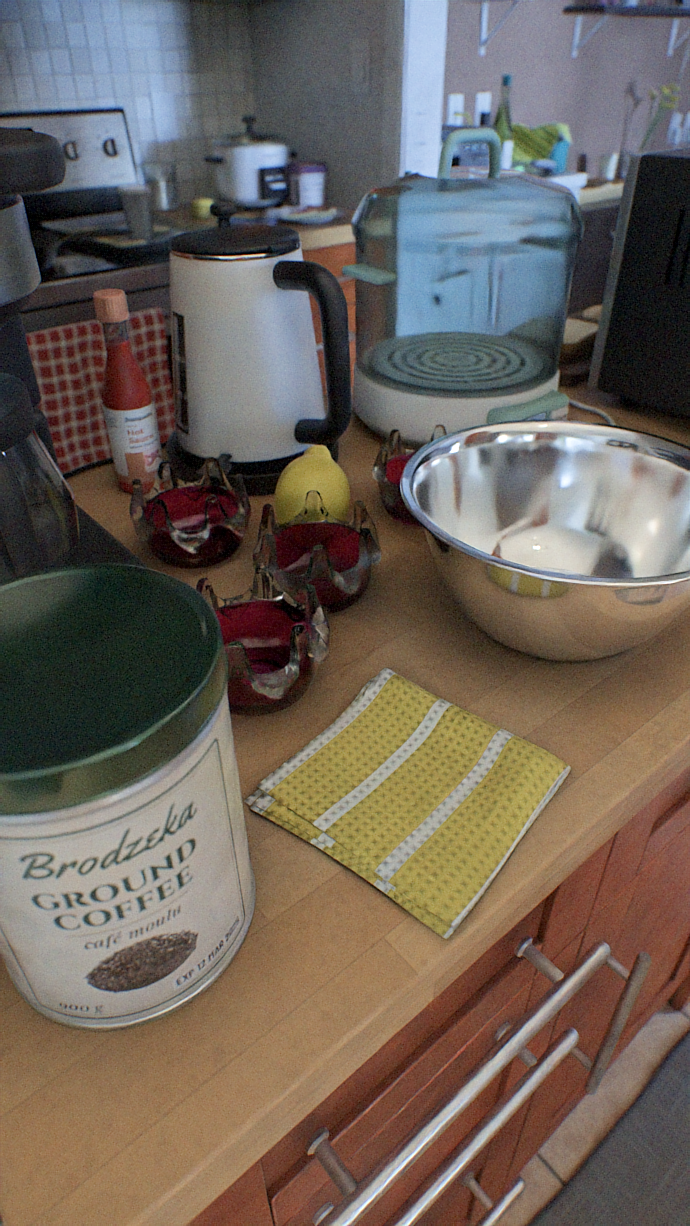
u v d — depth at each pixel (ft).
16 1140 0.979
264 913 1.236
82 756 0.788
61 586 1.051
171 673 0.899
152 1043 1.074
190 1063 1.052
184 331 2.242
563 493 2.040
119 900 0.927
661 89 11.325
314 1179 1.427
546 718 1.593
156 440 2.370
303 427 2.355
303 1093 1.059
